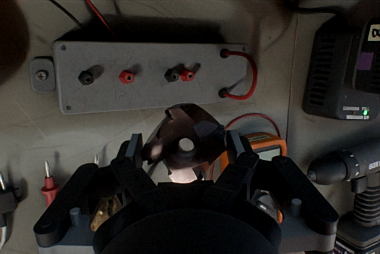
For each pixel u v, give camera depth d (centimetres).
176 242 9.9
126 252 10.3
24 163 34.9
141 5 36.8
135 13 36.7
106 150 38.6
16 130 33.9
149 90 35.1
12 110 33.4
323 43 46.9
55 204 16.0
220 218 11.1
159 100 35.8
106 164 38.9
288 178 17.3
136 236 10.7
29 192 35.8
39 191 36.2
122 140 39.2
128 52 33.2
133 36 37.1
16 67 32.7
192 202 15.8
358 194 58.1
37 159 35.4
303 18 47.4
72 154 36.9
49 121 35.1
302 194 16.0
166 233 10.3
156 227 10.7
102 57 32.2
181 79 36.5
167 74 35.2
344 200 60.7
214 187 15.5
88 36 35.0
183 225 10.5
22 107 33.7
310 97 48.8
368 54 42.3
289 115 50.3
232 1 41.8
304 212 15.3
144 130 40.2
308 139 53.2
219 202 14.4
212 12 40.8
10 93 33.0
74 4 33.8
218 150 21.2
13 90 33.0
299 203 15.4
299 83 49.8
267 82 47.1
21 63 32.8
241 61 39.5
